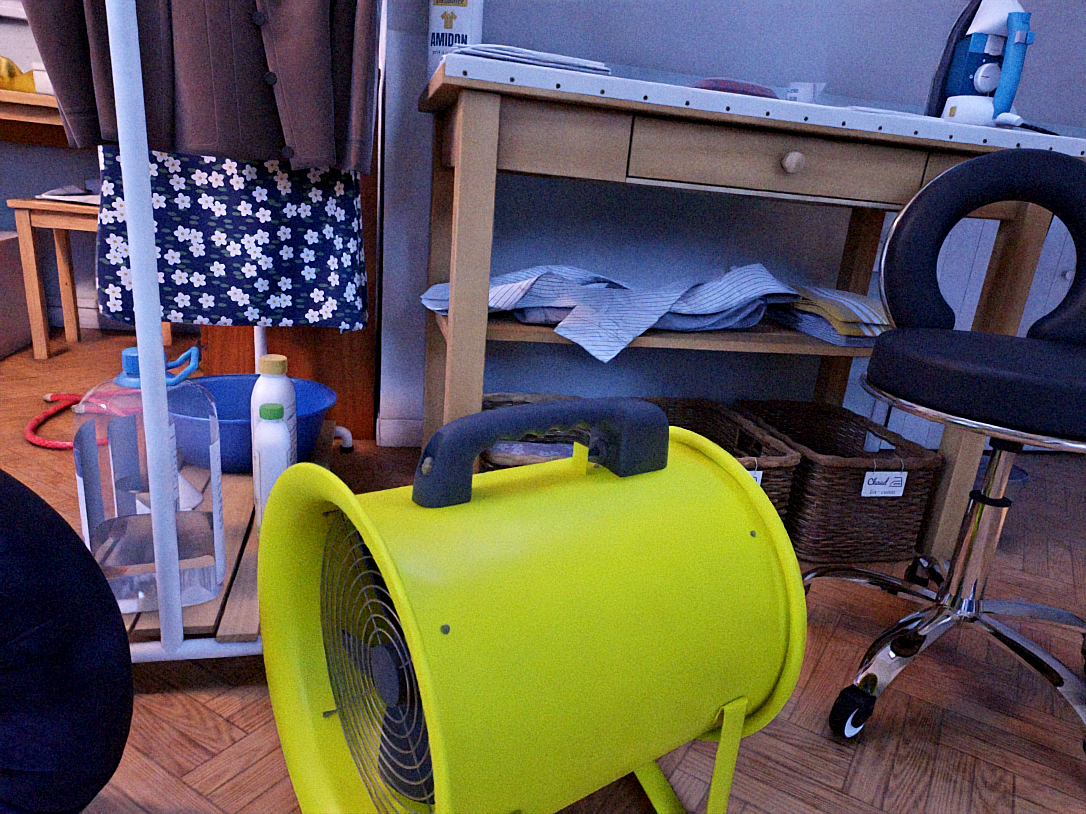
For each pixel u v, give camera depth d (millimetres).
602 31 1640
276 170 1349
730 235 1911
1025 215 1329
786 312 1591
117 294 1349
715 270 1655
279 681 752
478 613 543
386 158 1666
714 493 740
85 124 1117
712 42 1692
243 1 1117
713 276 1625
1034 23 1742
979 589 1079
